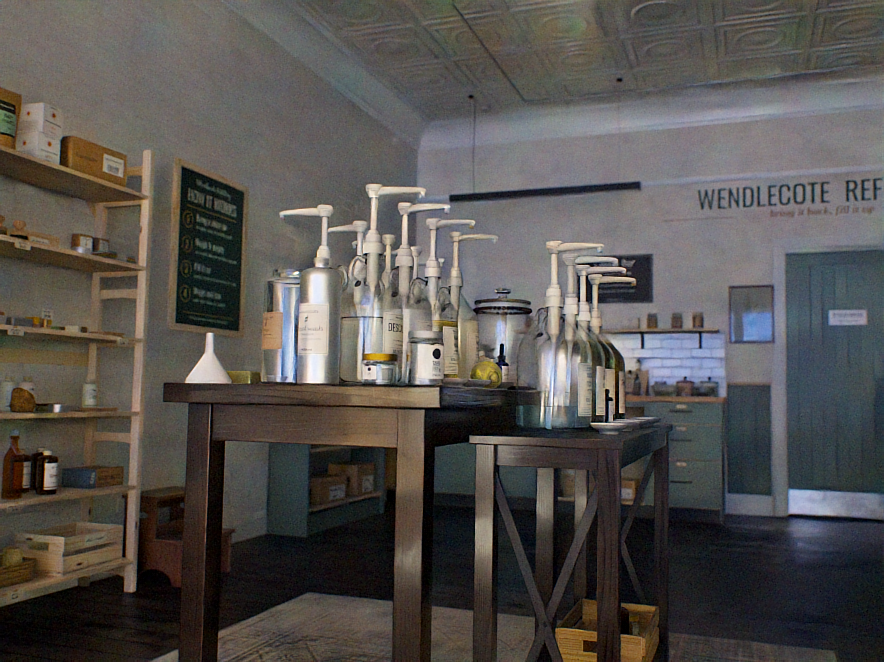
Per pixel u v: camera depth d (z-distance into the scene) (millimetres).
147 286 3691
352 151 6320
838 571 4311
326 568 4154
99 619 3159
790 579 4095
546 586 2498
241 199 4898
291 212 1937
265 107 5180
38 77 3520
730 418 6479
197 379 1683
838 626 3251
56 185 3478
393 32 5562
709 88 6457
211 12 4664
